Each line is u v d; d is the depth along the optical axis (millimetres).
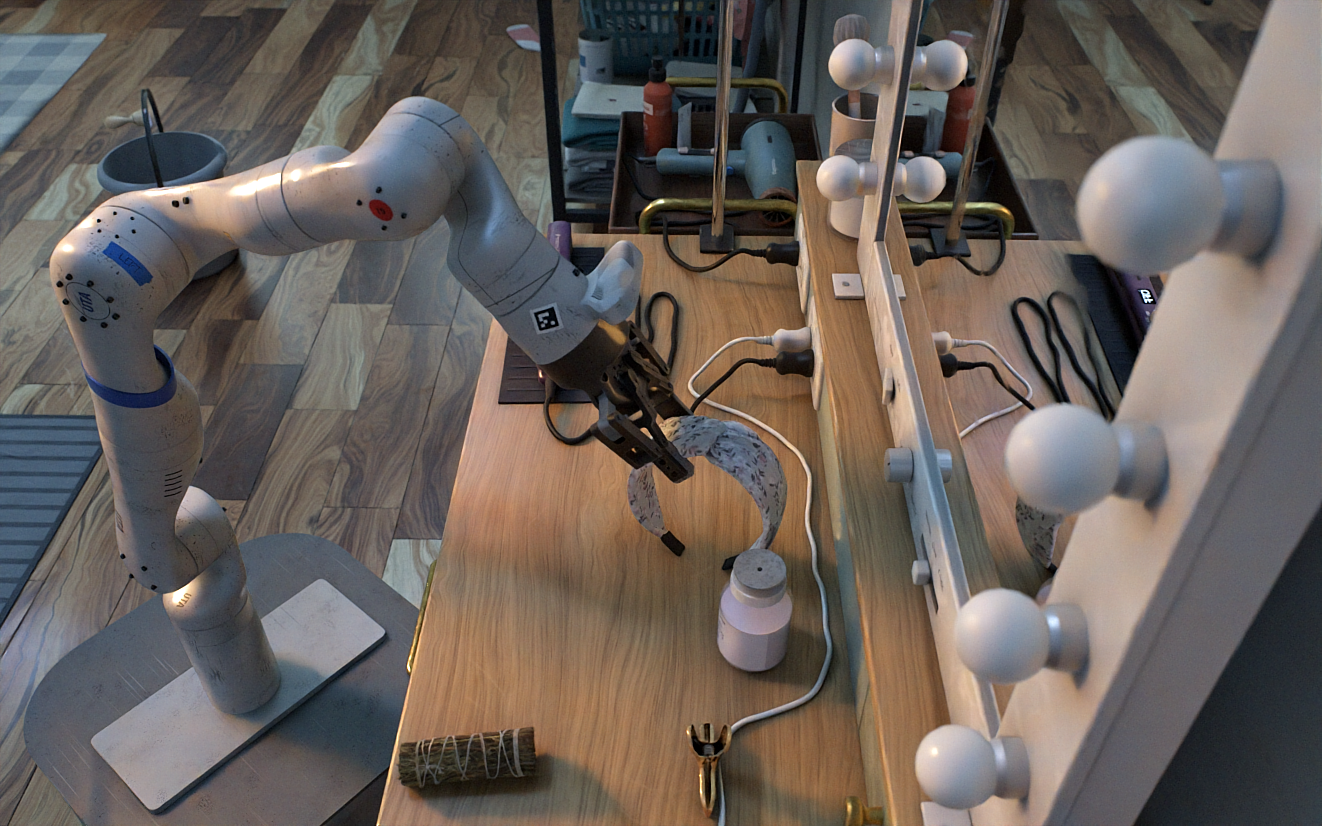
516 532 1017
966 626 505
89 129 3219
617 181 1576
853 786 828
